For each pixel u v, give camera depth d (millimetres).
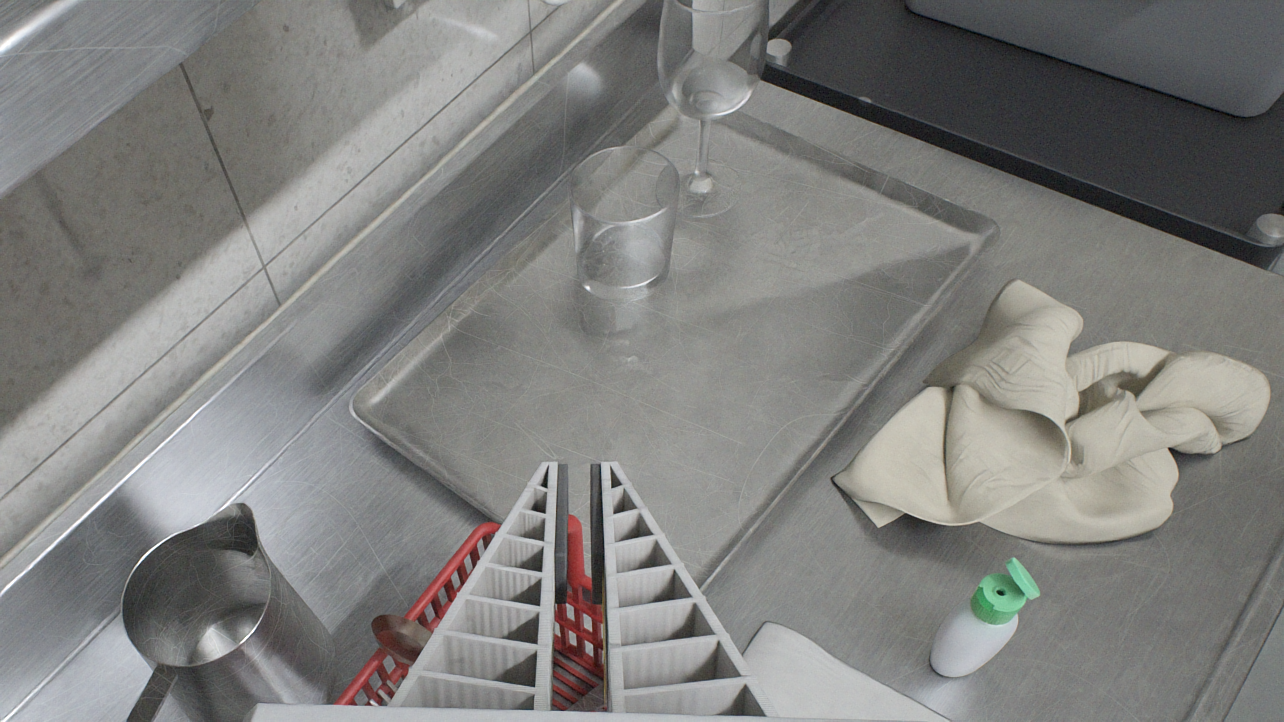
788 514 711
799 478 724
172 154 611
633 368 789
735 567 695
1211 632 631
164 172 613
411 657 545
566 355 804
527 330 823
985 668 637
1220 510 671
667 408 765
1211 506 673
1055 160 874
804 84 942
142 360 678
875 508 702
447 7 731
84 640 730
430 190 783
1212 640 628
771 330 790
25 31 203
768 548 699
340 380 810
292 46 640
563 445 761
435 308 853
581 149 915
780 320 794
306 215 728
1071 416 688
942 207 817
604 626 168
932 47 967
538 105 827
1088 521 652
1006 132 898
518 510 179
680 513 718
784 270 819
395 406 800
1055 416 641
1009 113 909
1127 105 896
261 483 784
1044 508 664
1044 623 647
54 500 681
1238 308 749
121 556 715
